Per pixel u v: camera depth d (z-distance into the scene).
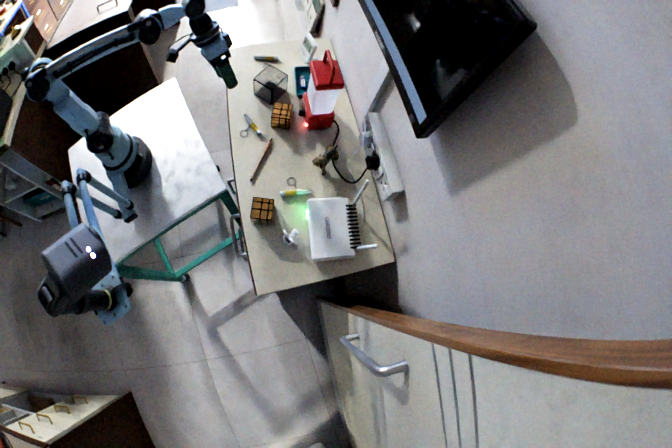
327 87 0.640
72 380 0.962
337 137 0.845
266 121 0.799
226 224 1.505
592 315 0.247
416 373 0.382
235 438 1.221
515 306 0.386
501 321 0.421
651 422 0.060
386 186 0.688
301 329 1.483
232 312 1.408
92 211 0.320
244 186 0.742
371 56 0.674
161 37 1.636
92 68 0.907
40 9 0.803
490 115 0.366
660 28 0.090
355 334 0.695
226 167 1.574
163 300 1.313
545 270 0.322
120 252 0.610
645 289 0.174
